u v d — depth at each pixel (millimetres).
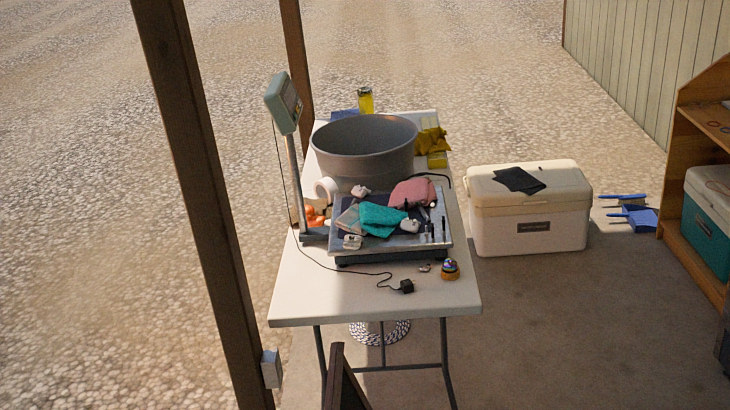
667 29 4172
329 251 2082
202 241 1641
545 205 3242
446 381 2307
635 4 4679
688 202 3120
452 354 2787
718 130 2783
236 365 1846
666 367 2612
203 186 1564
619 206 3766
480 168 3529
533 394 2545
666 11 4168
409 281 1983
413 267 2104
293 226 2416
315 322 1940
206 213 1601
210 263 1674
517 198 3226
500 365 2702
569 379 2599
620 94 5120
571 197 3220
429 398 2575
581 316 2933
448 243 2062
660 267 3208
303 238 2265
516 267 3316
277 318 1935
